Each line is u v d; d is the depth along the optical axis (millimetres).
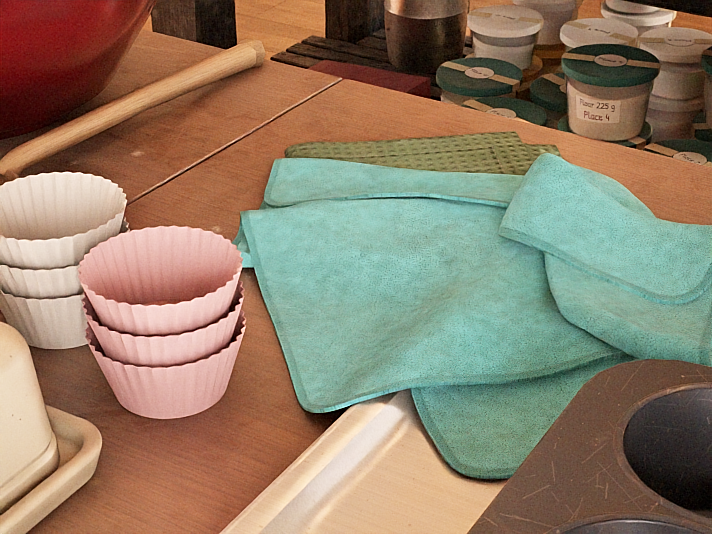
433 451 587
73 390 629
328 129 867
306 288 695
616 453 499
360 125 871
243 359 650
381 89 919
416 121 876
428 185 769
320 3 3888
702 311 648
